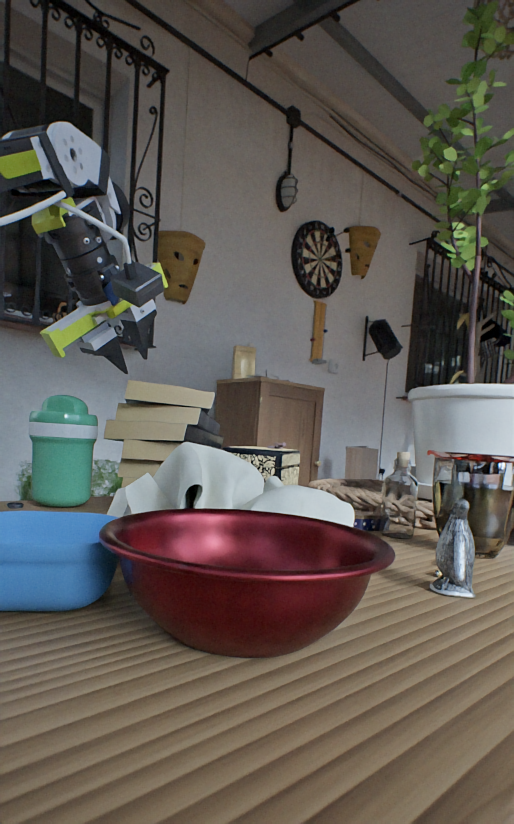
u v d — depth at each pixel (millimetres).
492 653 255
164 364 2337
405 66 2501
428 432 789
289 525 333
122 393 2207
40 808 134
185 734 171
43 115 1740
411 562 445
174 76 2221
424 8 2110
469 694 211
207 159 2383
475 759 167
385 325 3224
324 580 195
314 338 2985
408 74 2559
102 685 200
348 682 215
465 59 2370
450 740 177
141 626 262
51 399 622
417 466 835
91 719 176
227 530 339
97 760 155
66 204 478
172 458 426
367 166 3212
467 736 180
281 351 2853
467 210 860
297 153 2780
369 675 223
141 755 158
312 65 2633
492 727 187
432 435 781
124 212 585
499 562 467
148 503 367
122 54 1908
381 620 293
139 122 2132
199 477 347
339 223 3083
